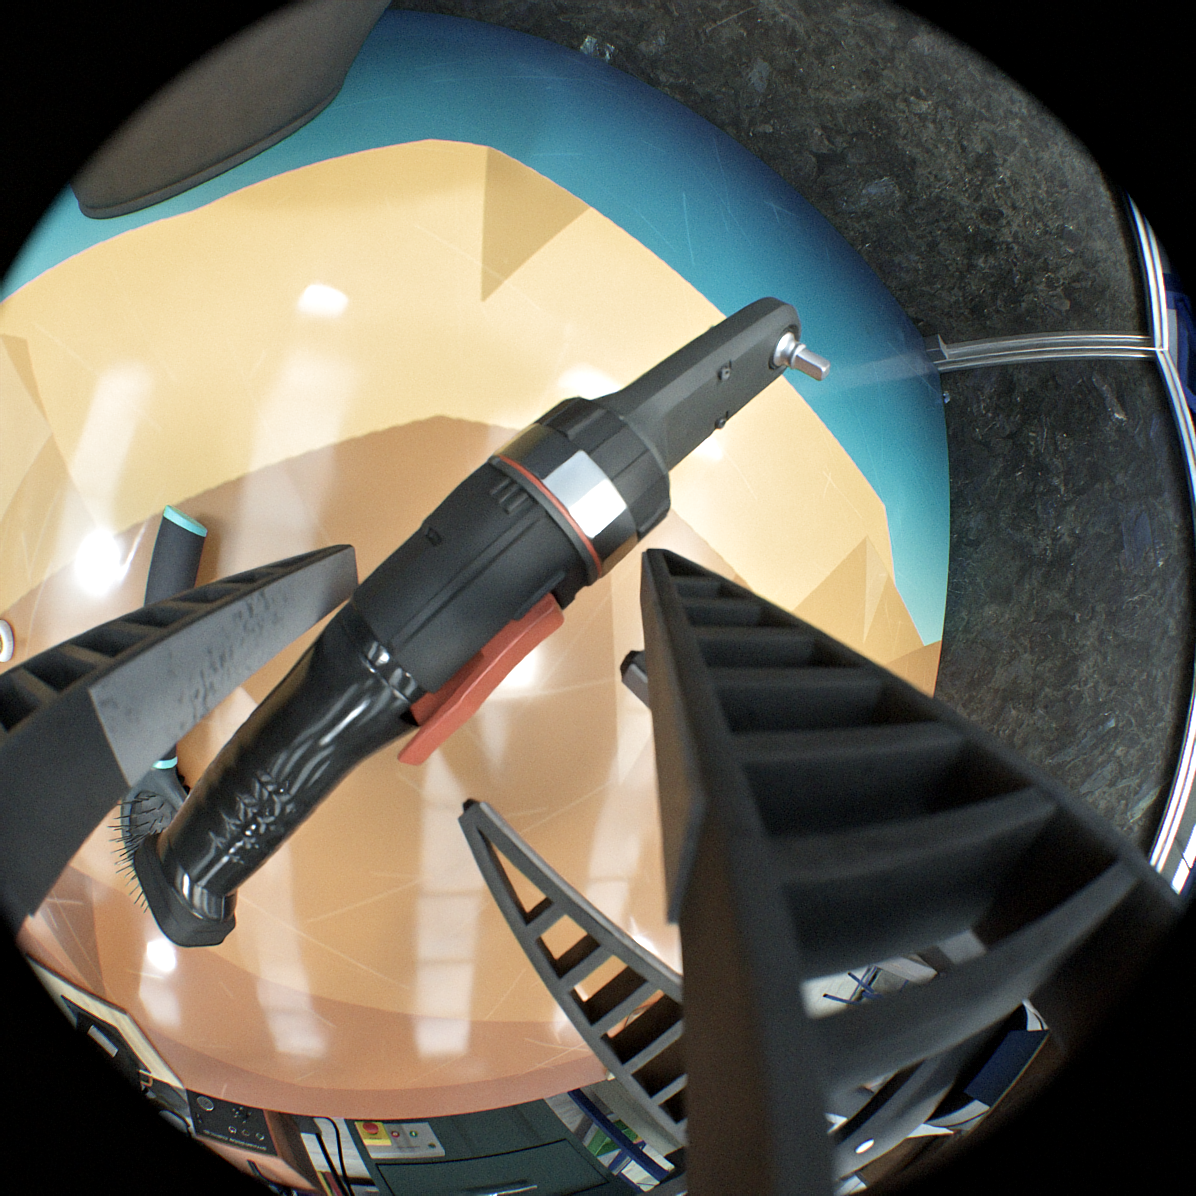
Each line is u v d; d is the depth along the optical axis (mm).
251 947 180
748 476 366
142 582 159
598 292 284
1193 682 192
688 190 325
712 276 340
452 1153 468
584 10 167
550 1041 303
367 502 224
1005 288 405
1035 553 522
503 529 89
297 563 93
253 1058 154
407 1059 230
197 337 158
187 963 148
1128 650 342
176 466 165
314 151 161
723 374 105
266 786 80
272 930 191
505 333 254
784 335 115
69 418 114
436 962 249
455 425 245
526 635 92
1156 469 278
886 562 514
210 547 180
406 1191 251
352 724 84
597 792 308
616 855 321
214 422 174
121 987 97
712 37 191
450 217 224
